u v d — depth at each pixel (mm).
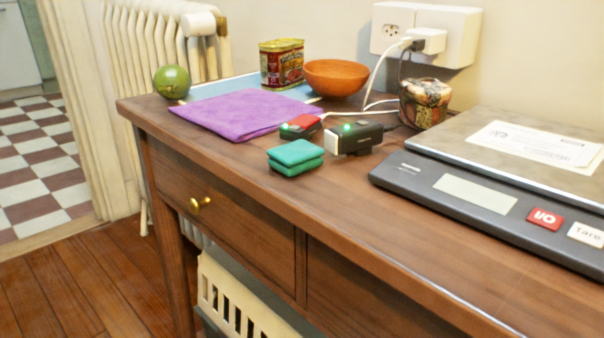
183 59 1026
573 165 416
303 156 472
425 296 327
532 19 584
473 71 668
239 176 488
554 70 584
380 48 723
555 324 287
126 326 1309
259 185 463
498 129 503
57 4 1417
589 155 432
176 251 877
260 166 501
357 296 429
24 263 1579
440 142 472
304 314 522
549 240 341
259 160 516
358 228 386
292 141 540
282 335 714
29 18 3204
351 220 398
